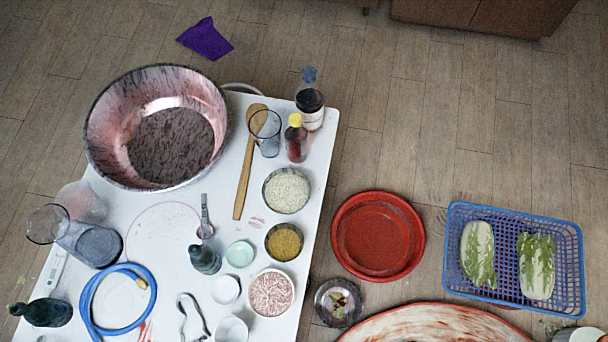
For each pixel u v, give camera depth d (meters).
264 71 2.250
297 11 2.402
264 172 1.230
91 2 2.446
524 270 1.685
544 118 2.121
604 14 2.364
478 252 1.703
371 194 1.844
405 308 1.773
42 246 1.907
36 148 2.094
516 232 1.777
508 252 1.746
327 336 1.748
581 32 2.320
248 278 1.116
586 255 1.861
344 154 2.060
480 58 2.264
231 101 1.322
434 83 2.208
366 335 1.744
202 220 1.160
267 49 2.305
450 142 2.078
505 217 1.769
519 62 2.251
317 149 1.256
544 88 2.188
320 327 1.761
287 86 2.213
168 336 1.064
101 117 1.192
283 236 1.116
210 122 1.290
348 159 2.050
